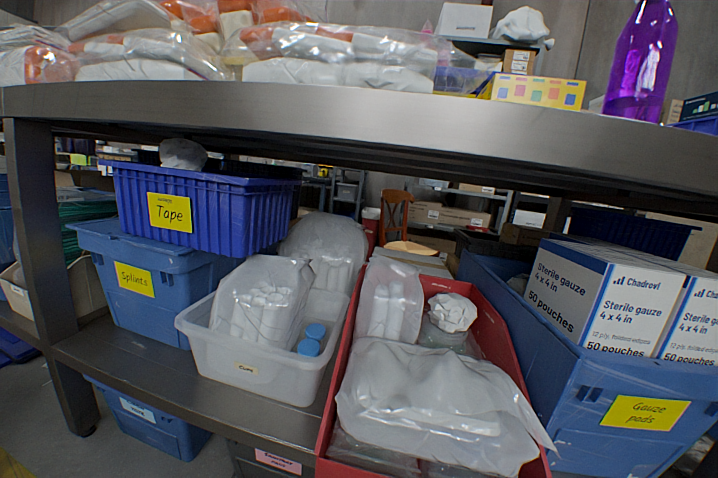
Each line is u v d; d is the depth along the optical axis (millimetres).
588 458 372
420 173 1024
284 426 435
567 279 402
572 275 393
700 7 1893
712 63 1967
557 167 251
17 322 528
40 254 464
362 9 2464
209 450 639
